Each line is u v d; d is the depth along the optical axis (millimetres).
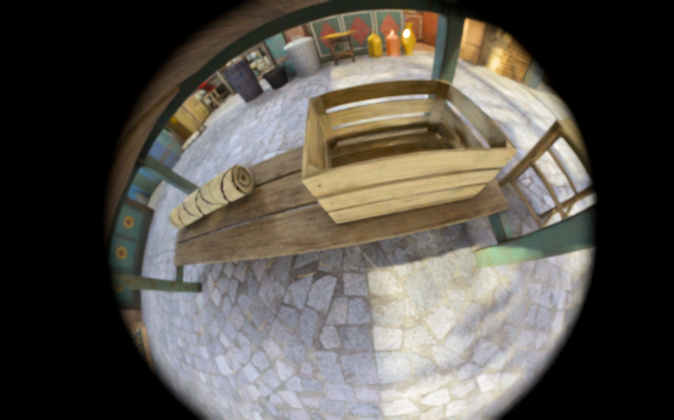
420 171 214
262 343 482
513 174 357
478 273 431
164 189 1564
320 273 552
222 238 456
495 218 336
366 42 1315
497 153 166
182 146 1954
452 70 299
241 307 554
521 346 255
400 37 1194
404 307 456
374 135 460
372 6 145
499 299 370
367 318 465
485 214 313
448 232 508
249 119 1241
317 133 329
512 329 304
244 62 1037
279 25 169
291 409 340
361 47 1398
